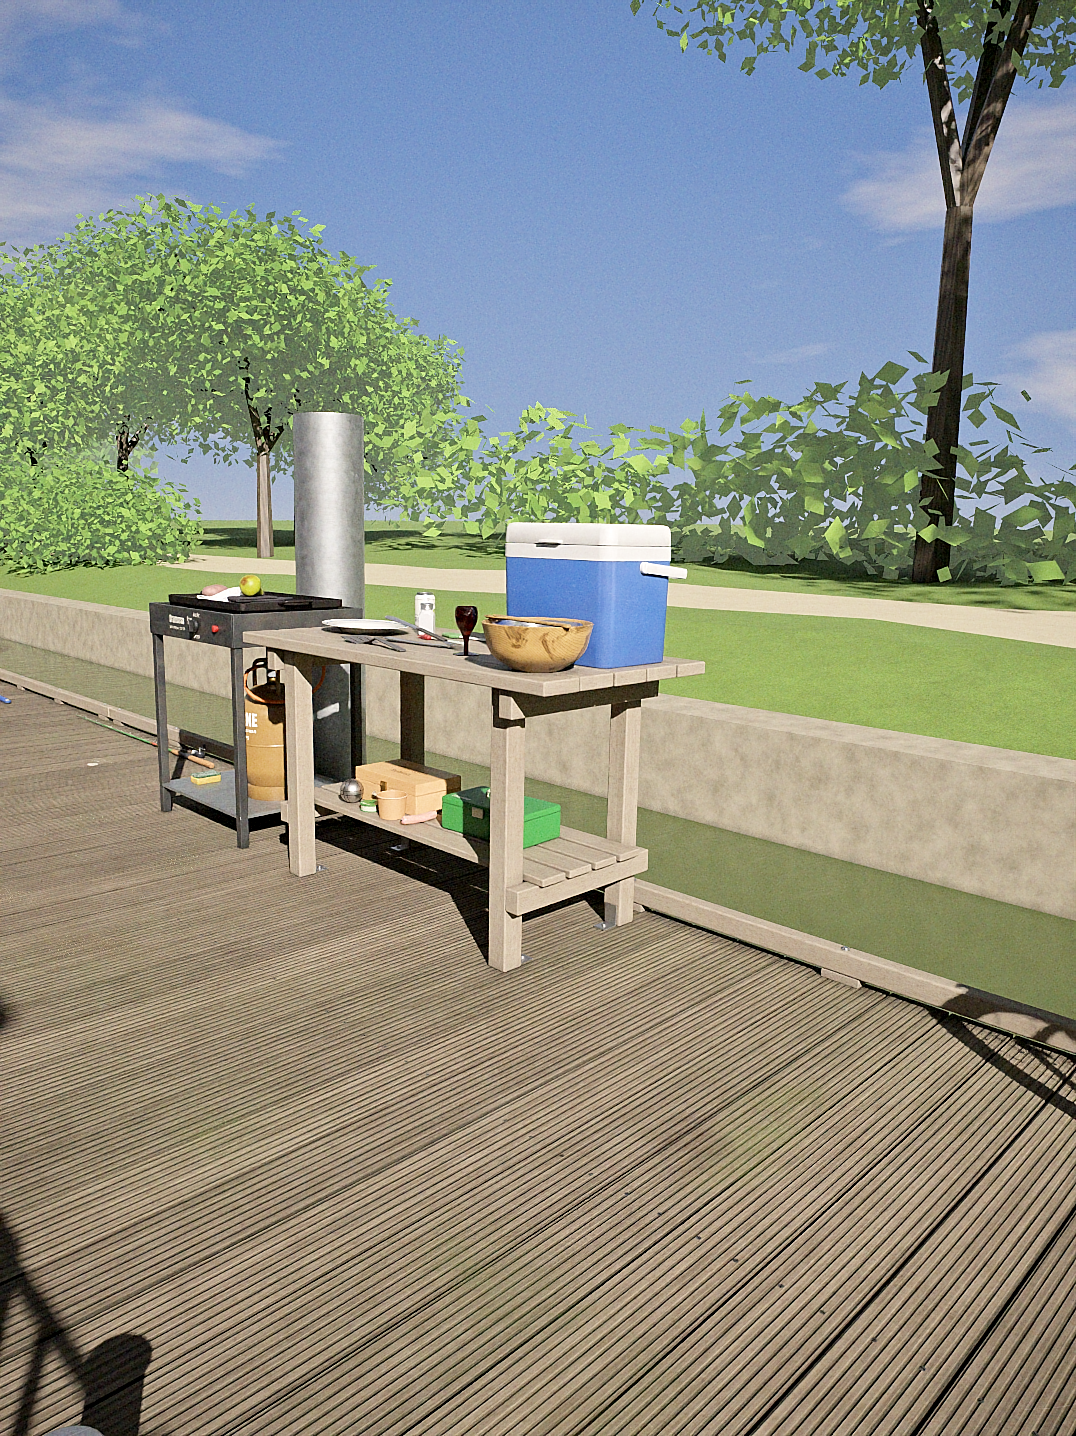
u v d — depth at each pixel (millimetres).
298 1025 2149
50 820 3579
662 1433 1174
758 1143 1762
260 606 3281
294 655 2941
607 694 2492
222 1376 1239
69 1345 1276
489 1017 2207
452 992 2323
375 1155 1705
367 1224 1531
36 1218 1516
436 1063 2010
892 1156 1728
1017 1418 1195
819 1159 1718
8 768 4319
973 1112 1865
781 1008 2276
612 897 2739
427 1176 1652
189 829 3517
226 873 3082
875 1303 1386
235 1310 1349
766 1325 1345
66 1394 1201
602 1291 1404
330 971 2418
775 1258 1486
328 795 3101
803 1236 1523
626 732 2639
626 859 2614
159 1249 1461
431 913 2801
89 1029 2103
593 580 2357
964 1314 1365
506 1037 2121
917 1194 1625
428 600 3232
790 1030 2174
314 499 3930
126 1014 2173
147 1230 1500
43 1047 2023
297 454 3947
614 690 2509
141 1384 1221
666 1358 1287
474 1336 1317
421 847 3382
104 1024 2126
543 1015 2222
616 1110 1858
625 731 2639
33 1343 1277
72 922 2668
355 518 4011
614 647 2381
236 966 2430
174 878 3025
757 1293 1404
